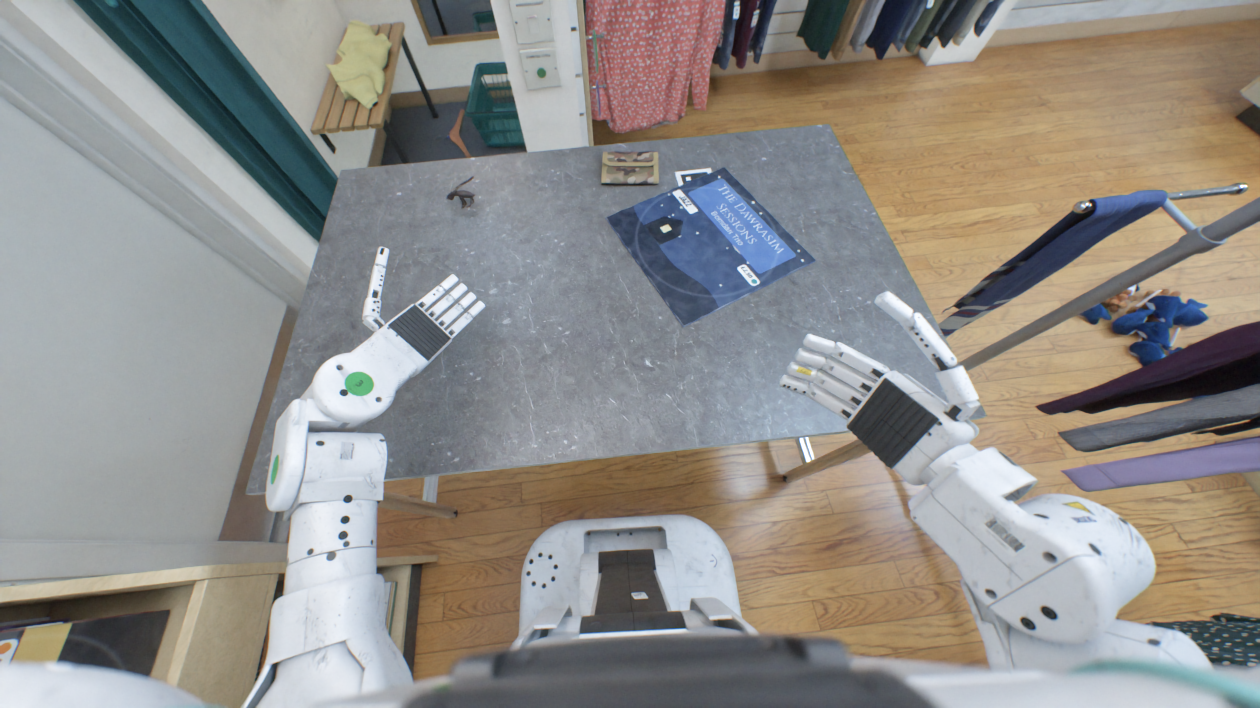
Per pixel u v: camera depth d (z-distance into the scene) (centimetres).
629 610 53.0
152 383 106.3
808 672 9.6
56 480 85.9
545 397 70.0
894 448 39.8
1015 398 149.8
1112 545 27.8
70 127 92.3
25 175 86.7
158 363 108.4
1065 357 156.5
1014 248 180.8
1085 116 219.1
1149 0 237.6
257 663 65.0
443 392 71.1
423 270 83.5
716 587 93.7
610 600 57.8
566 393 70.2
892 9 183.7
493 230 87.9
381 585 40.9
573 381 71.2
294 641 34.3
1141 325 153.7
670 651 11.3
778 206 88.2
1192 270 172.4
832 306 76.3
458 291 65.9
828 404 46.2
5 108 84.9
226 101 109.9
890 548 129.1
